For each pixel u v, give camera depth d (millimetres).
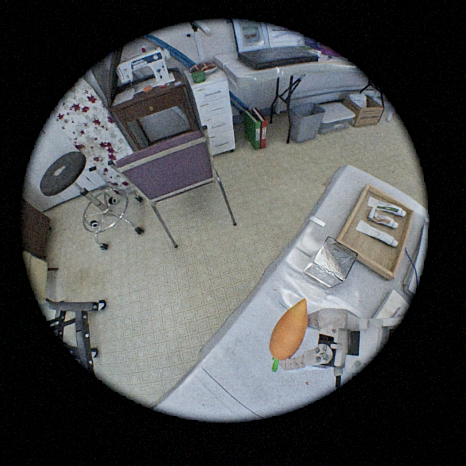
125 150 1343
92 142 1209
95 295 1213
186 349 984
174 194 965
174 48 1204
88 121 1087
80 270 1332
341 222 491
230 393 332
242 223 1349
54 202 1674
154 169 732
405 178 1347
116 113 1092
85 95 951
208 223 1389
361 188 536
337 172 609
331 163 1527
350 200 521
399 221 457
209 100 1248
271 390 325
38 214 1404
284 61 1023
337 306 390
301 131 1576
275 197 1425
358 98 1678
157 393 868
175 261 1269
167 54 1018
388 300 359
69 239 1505
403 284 380
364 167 1460
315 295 409
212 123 1412
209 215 1425
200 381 351
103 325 1100
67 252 1437
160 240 1371
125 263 1313
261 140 1646
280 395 317
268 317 401
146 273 1252
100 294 1213
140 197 1555
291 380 330
